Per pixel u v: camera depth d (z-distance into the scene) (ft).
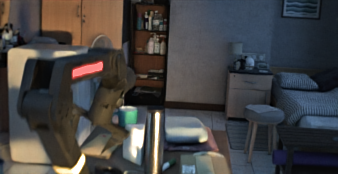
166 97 16.701
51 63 2.599
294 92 13.647
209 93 16.552
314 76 15.830
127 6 16.406
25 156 10.629
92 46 14.362
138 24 16.609
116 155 5.001
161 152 3.894
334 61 17.022
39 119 2.550
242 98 15.152
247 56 16.084
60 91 2.519
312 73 17.053
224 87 16.465
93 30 15.731
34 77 2.689
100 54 3.076
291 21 16.834
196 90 16.564
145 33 17.264
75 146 2.855
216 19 15.979
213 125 14.757
